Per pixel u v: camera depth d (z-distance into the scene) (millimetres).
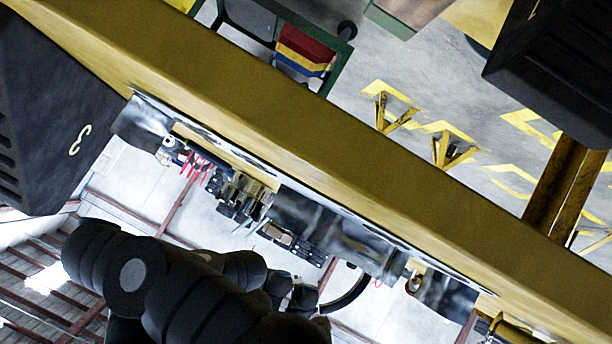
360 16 1894
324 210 367
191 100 208
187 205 22765
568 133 577
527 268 211
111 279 123
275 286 323
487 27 698
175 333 107
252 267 192
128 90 346
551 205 746
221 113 196
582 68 489
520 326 522
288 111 196
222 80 192
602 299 217
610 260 3227
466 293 348
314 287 332
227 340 101
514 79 528
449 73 1943
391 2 621
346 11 1917
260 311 108
